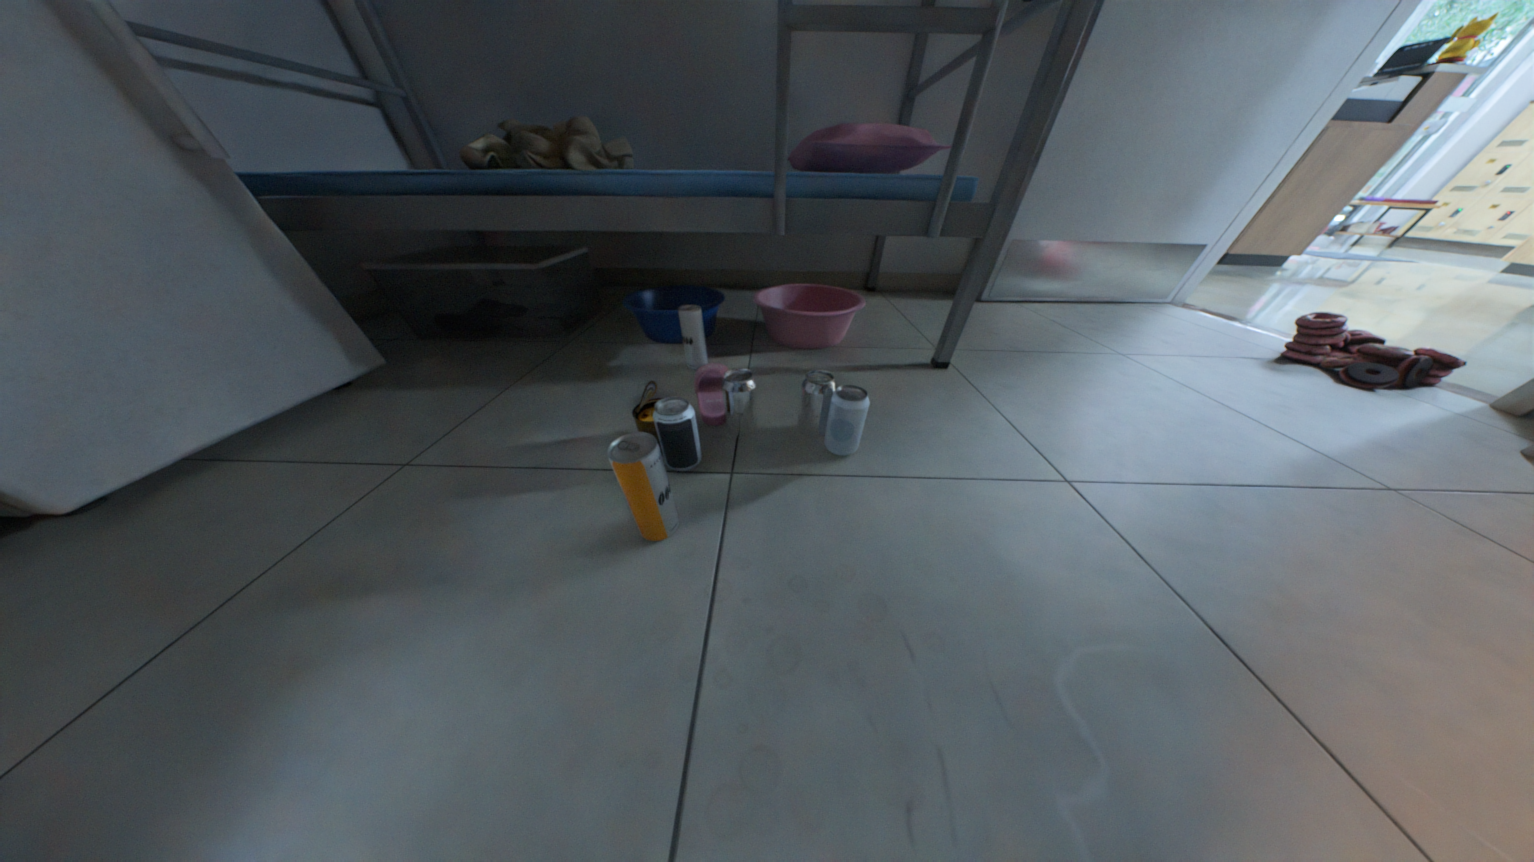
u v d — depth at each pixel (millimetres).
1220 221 1261
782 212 652
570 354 941
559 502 501
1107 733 292
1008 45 1070
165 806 248
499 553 430
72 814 243
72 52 409
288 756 273
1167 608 381
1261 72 991
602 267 1555
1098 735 290
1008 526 474
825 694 314
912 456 596
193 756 271
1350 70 1011
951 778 269
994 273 1359
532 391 770
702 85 1152
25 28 380
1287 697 312
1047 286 1402
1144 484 545
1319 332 930
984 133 1213
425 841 239
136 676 315
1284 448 629
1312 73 995
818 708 305
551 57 1115
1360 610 379
